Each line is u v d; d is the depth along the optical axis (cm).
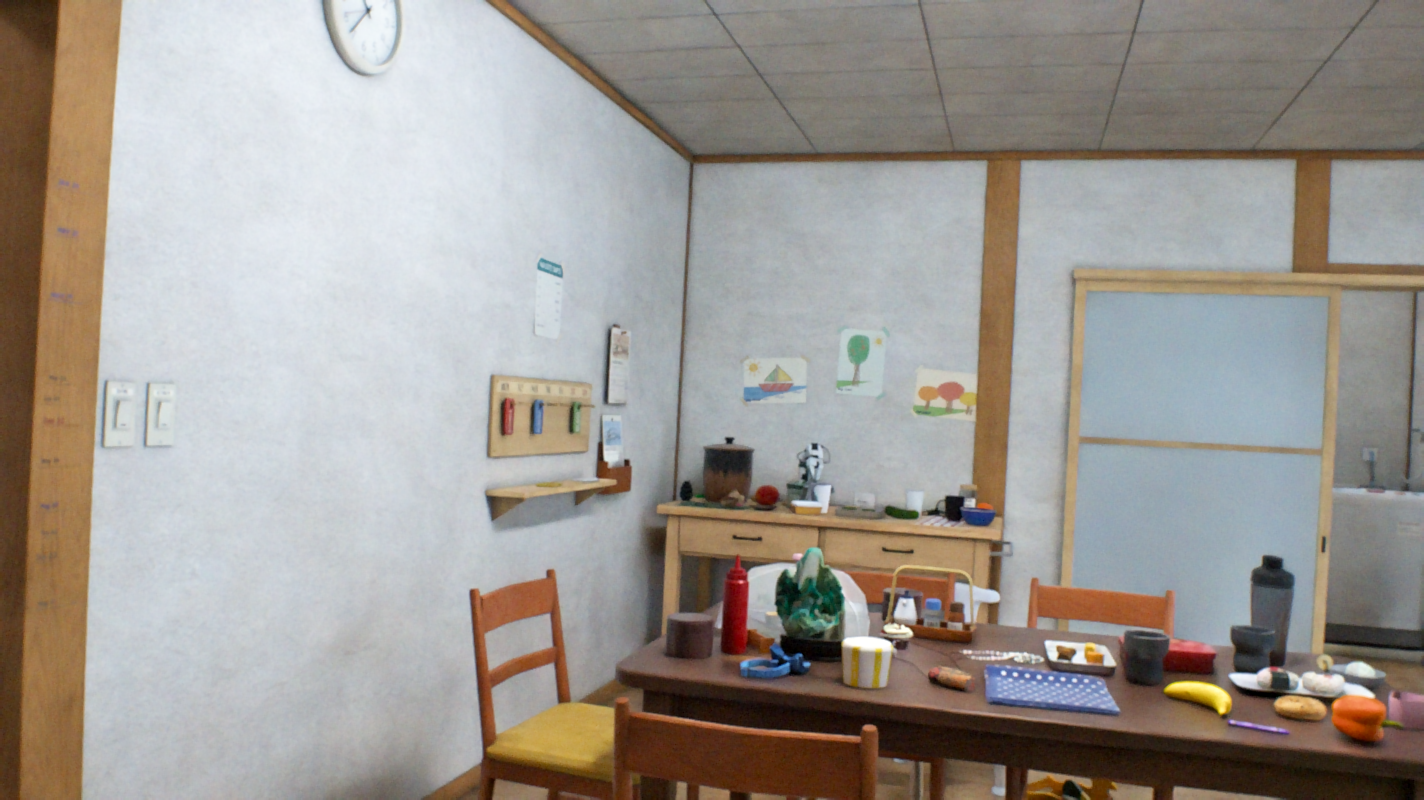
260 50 232.4
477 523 340.1
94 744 197.3
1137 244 478.3
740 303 528.6
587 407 418.6
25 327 181.3
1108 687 211.9
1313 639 451.9
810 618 226.3
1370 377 673.3
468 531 334.7
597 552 440.5
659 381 506.1
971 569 435.5
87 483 192.3
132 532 204.6
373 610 285.9
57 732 187.7
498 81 338.8
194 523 220.7
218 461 226.7
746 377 527.0
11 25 183.8
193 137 214.8
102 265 193.2
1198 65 360.6
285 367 246.6
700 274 534.5
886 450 507.7
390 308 287.1
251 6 228.7
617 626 467.3
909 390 505.2
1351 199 454.1
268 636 244.9
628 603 479.5
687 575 533.7
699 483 532.8
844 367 513.7
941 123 452.5
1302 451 454.7
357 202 270.2
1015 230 491.9
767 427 523.8
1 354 182.8
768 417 523.7
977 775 381.4
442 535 319.4
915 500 465.7
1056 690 205.4
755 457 525.2
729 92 424.5
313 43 249.7
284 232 243.8
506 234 349.6
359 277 272.8
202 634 224.2
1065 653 231.2
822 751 155.6
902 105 429.5
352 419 272.9
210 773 227.8
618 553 464.2
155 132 205.0
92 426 192.8
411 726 306.9
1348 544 619.2
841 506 472.3
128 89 198.0
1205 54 349.5
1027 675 212.8
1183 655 227.2
